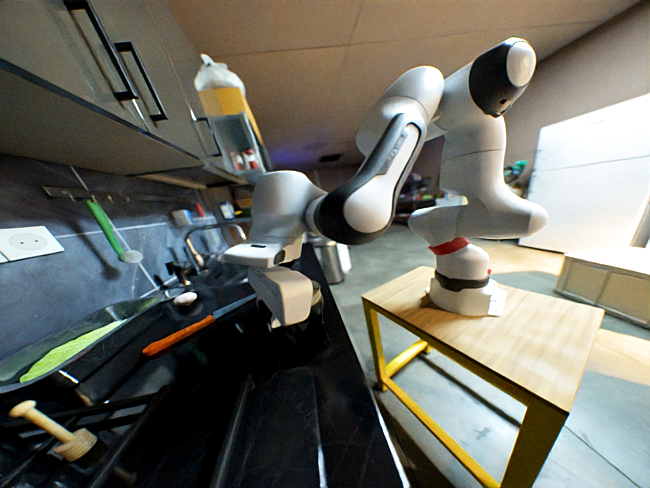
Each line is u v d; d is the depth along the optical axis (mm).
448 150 385
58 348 344
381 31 1362
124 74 308
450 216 409
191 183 965
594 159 1463
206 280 714
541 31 1595
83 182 506
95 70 291
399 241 3188
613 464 523
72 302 414
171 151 485
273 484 146
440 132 361
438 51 1651
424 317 476
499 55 239
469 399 729
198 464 165
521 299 490
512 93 264
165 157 521
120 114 315
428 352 944
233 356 294
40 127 306
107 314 445
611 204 1444
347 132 3320
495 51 243
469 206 383
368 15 1227
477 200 363
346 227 184
